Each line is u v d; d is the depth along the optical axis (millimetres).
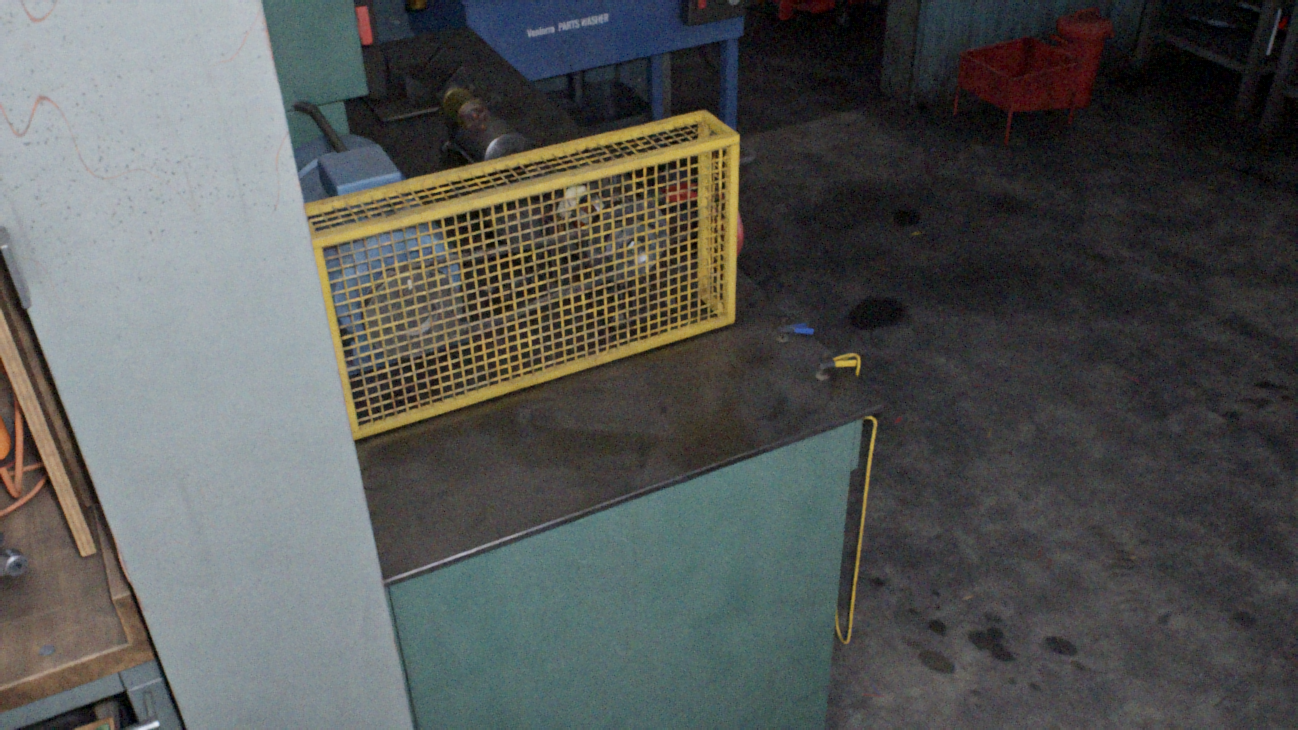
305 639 1171
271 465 1048
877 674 2319
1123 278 3435
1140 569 2525
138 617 1247
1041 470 2782
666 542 1571
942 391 3030
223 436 1012
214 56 849
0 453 1218
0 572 1320
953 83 4366
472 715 1574
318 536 1112
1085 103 4336
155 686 1323
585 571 1529
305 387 1023
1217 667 2315
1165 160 4014
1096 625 2406
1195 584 2488
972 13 4236
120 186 866
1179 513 2658
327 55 1785
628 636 1636
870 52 4820
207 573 1077
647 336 1751
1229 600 2451
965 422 2929
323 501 1094
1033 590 2484
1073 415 2942
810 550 1722
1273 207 3745
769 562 1693
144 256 901
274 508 1073
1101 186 3878
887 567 2545
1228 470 2769
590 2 2952
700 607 1674
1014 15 4330
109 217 874
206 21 834
